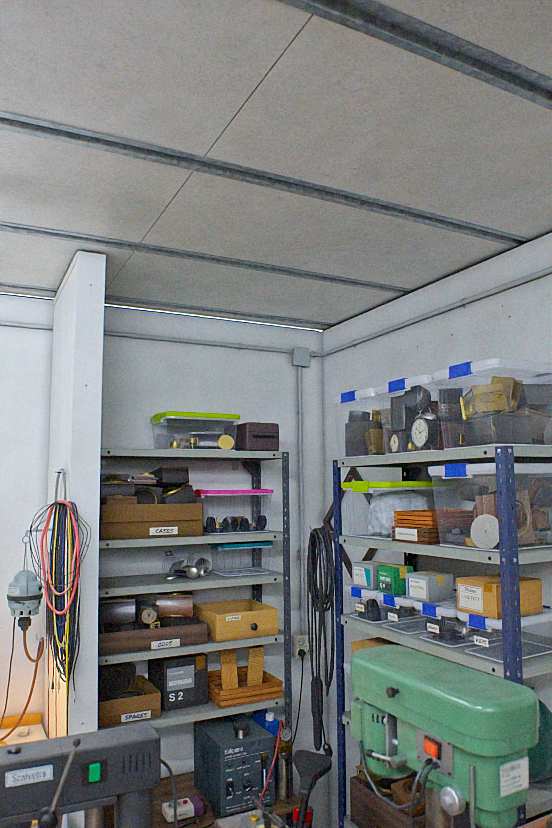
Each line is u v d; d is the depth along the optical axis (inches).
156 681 105.31
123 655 96.45
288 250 90.14
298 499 129.31
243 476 124.18
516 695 36.34
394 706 41.76
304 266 96.82
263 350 129.40
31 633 103.01
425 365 105.13
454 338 99.11
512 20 44.49
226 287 106.60
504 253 90.33
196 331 122.98
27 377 107.39
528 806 65.16
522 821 64.30
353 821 91.89
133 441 114.79
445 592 82.77
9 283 102.03
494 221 80.31
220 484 121.74
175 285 105.12
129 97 53.57
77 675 81.59
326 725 126.46
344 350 127.85
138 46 47.12
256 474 124.92
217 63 49.36
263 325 130.06
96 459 86.02
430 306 104.61
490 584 70.54
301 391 131.42
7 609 101.74
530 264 85.96
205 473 120.57
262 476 126.10
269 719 107.10
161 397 118.19
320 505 131.57
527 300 86.23
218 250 89.79
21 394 106.62
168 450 103.59
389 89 52.95
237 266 96.18
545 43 46.88
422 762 40.13
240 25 45.11
